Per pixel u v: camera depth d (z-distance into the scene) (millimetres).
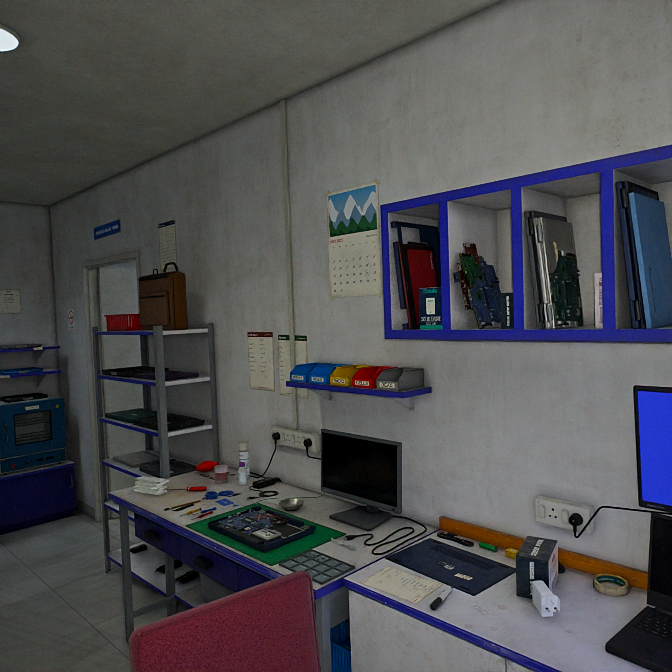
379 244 2331
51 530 4419
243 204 2972
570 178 1486
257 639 1233
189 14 1906
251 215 2929
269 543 2064
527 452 1923
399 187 2244
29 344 4825
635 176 1490
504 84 1908
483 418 2035
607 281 1422
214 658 1178
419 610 1600
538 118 1832
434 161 2121
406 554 1961
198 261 3310
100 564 3772
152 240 3686
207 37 2068
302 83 2514
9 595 3389
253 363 2985
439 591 1703
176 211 3454
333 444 2390
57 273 4913
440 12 1953
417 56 2149
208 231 3219
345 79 2415
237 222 3019
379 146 2304
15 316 4780
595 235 1717
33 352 4879
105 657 2730
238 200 3001
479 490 2063
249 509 2413
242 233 2993
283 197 2743
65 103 2645
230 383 3148
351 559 1945
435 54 2093
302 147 2628
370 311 2388
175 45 2120
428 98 2125
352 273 2447
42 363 4929
